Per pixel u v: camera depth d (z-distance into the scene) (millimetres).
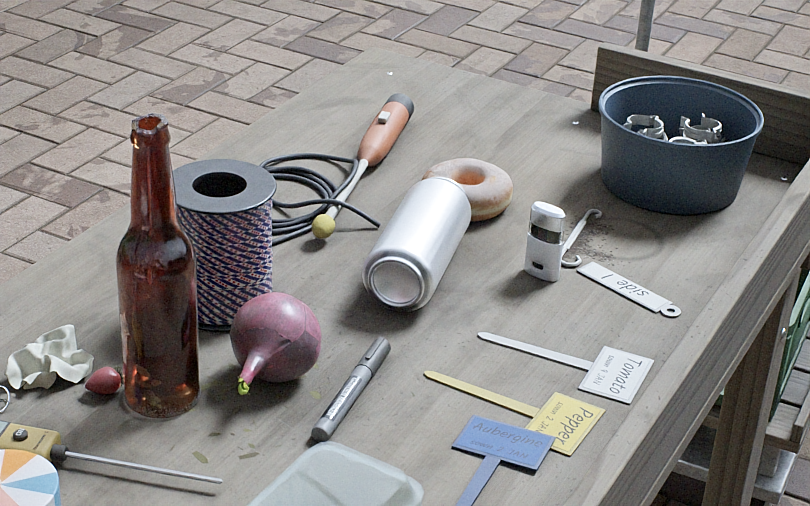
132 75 3730
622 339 1273
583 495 967
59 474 1083
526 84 3795
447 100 1681
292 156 1533
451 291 1327
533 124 1637
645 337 1277
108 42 3904
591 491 971
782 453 2219
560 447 1135
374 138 1521
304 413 1161
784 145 1578
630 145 1446
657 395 1067
